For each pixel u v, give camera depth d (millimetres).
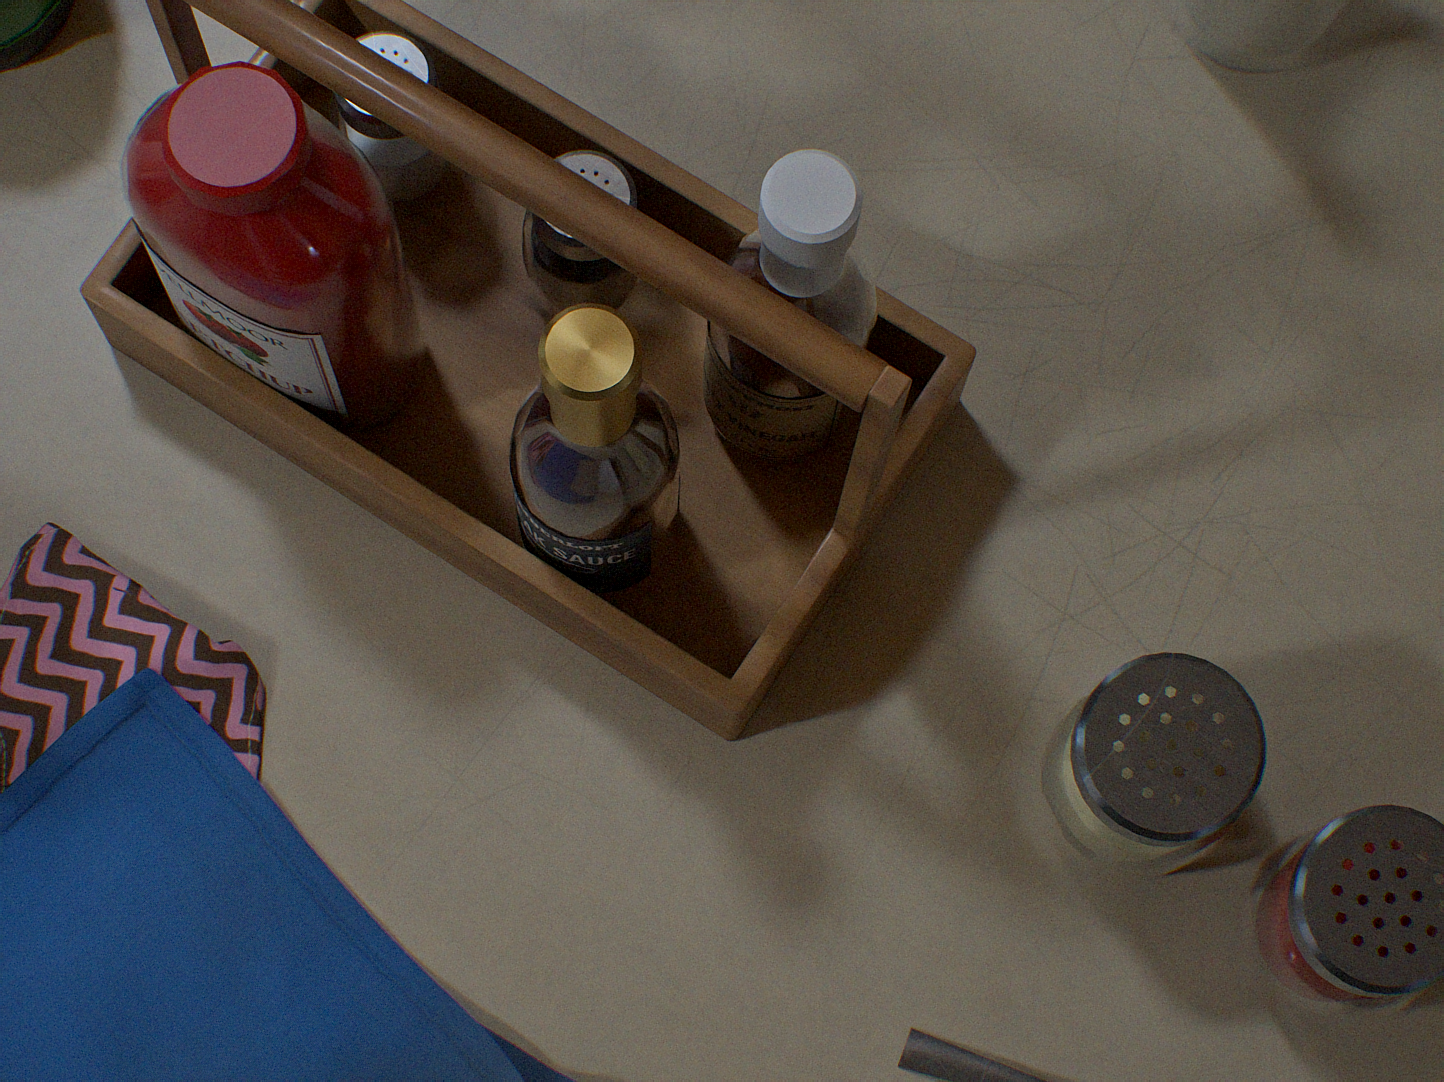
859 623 946
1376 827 849
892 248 979
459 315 963
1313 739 938
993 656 944
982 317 973
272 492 956
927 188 984
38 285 973
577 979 917
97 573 933
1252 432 964
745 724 932
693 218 939
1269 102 994
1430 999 917
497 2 1000
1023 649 945
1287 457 962
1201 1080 910
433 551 946
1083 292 976
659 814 930
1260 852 929
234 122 777
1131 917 923
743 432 920
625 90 992
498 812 930
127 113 989
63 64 993
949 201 983
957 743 937
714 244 950
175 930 903
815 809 931
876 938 921
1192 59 998
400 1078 897
